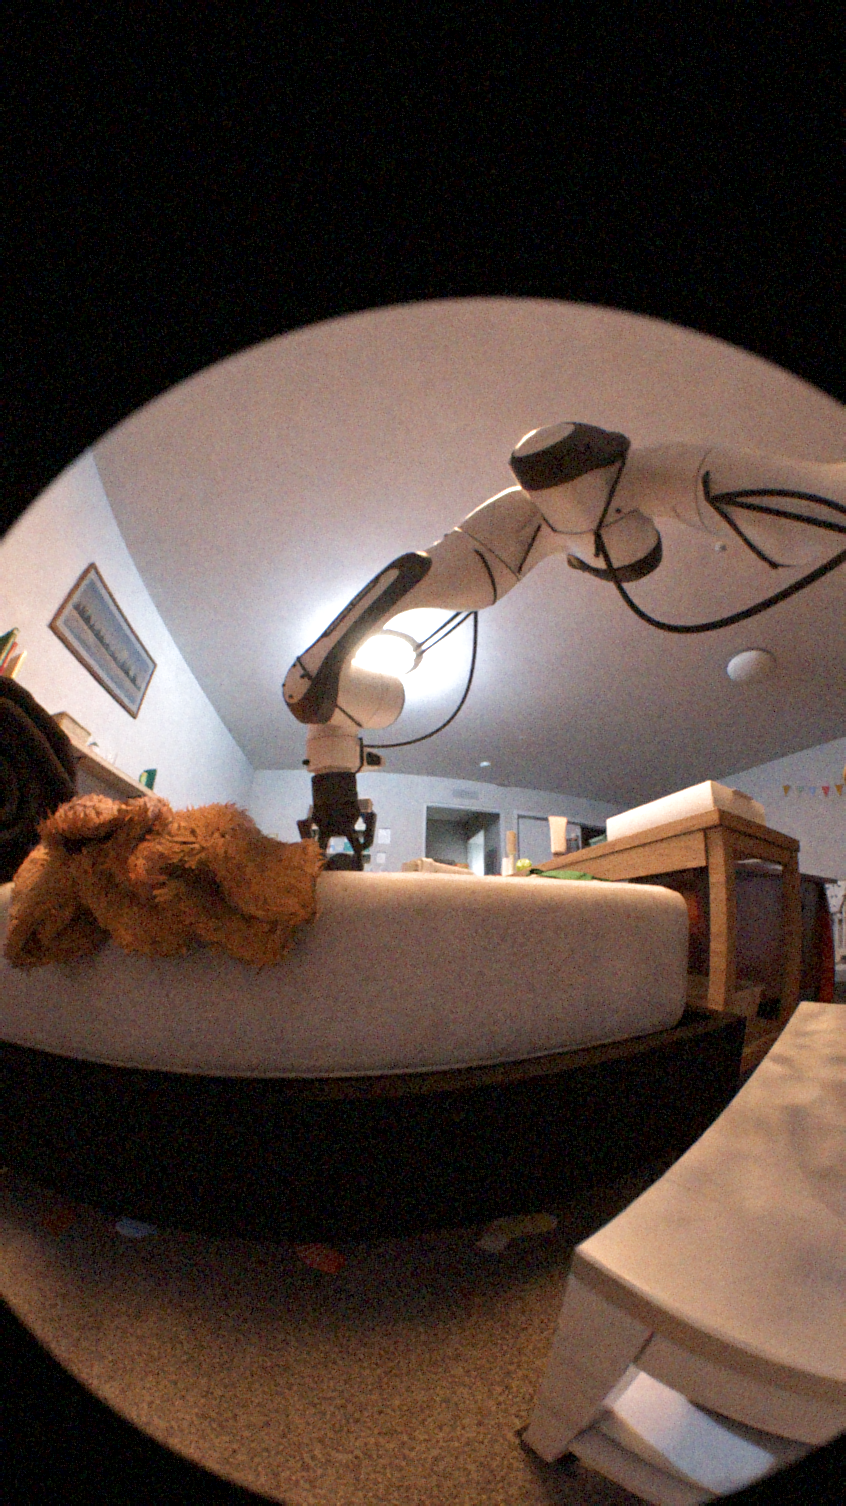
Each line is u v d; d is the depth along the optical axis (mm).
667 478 122
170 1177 202
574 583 1384
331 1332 208
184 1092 223
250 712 2367
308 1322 214
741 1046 477
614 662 2069
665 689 2298
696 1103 437
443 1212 304
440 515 936
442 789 4364
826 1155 82
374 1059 358
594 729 3087
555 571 1308
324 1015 340
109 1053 239
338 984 346
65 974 215
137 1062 256
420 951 377
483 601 318
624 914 474
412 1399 132
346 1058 347
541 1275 343
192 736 1922
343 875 372
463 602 310
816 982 1501
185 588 906
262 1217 235
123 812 206
